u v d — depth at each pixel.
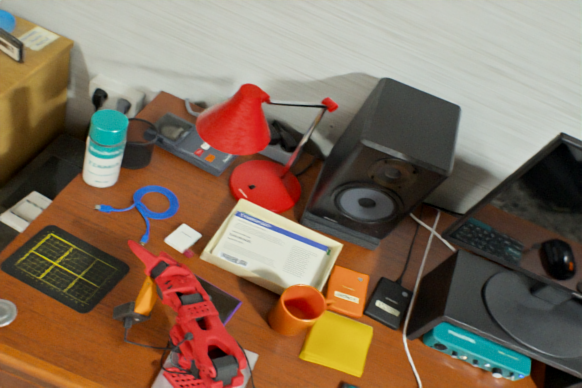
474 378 1.182
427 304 1.182
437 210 1.461
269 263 1.196
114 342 1.008
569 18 1.057
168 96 1.429
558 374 1.195
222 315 1.092
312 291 1.098
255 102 0.911
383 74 1.271
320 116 1.160
